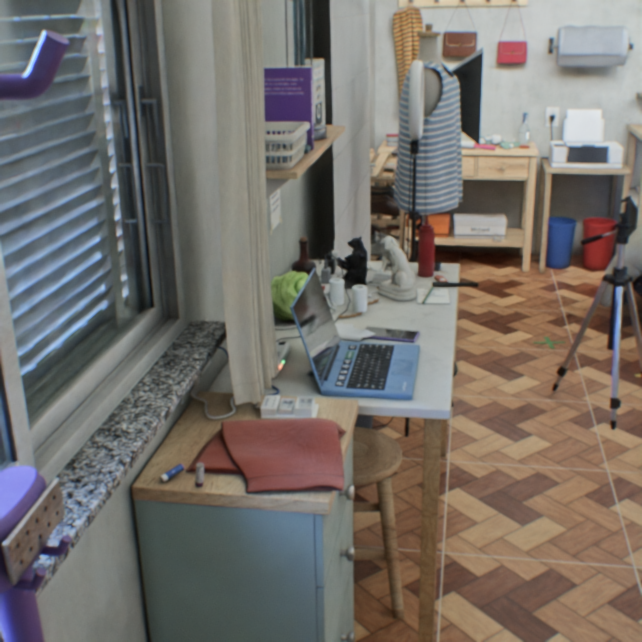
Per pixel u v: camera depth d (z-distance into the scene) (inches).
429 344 93.01
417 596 99.09
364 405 79.42
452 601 98.11
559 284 205.64
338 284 104.51
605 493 118.75
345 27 132.34
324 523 63.86
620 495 118.17
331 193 157.36
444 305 104.71
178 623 68.52
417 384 83.43
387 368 85.57
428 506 82.89
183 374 67.23
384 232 200.54
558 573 102.42
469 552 106.80
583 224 214.46
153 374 67.34
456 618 95.36
